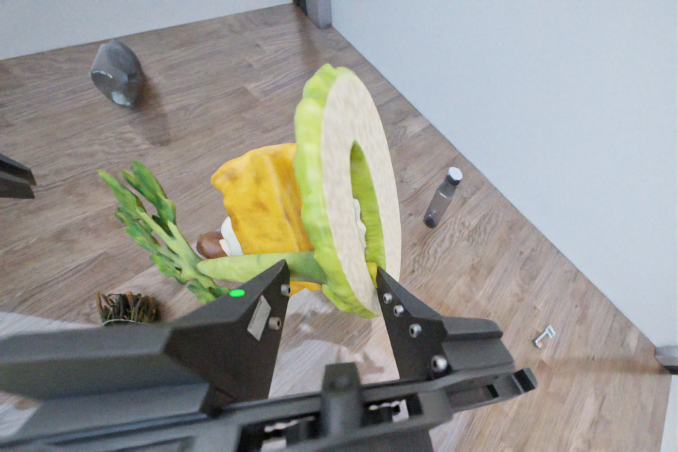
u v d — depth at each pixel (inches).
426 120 17.06
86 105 10.07
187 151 10.98
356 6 14.51
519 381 3.37
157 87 11.25
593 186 13.96
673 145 10.87
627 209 13.78
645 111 10.63
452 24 12.43
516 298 15.66
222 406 2.12
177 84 11.61
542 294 16.59
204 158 11.16
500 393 3.17
